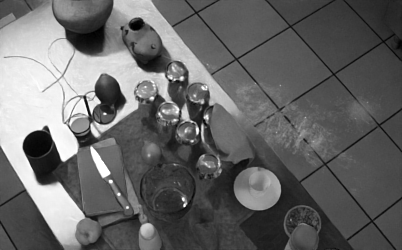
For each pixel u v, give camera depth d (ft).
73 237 5.894
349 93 9.921
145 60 6.545
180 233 5.886
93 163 6.092
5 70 6.628
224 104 6.470
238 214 5.983
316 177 9.346
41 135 6.081
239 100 9.859
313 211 5.950
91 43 6.763
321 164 9.431
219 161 5.749
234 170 6.179
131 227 5.925
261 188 6.051
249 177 5.912
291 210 5.955
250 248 5.848
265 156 6.240
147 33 6.463
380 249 8.894
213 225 5.855
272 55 10.193
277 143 9.567
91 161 6.100
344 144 9.563
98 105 6.454
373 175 9.359
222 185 6.101
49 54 6.708
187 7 10.567
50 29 6.838
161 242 5.827
